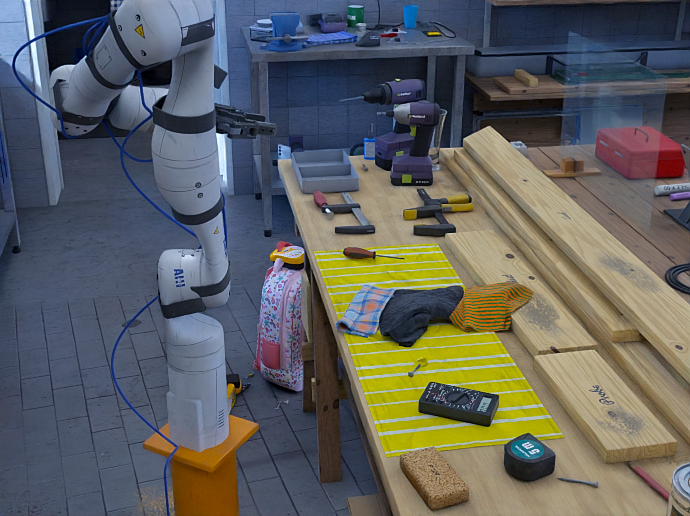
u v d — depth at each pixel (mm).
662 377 1671
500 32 4769
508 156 2646
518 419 1597
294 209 2500
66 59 6605
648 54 4720
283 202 4794
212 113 1276
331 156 2836
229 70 4617
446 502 1382
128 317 3650
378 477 2246
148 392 3159
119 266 4081
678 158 2785
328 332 2620
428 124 2600
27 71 4459
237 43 4571
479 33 4753
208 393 1498
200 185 1312
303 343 2874
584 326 1901
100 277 3979
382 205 2521
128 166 5311
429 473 1421
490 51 4625
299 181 2647
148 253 4208
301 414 3040
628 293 1855
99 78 1300
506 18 4745
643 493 1419
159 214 4640
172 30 1159
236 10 4508
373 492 2680
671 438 1502
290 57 4026
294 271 3061
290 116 4762
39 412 3049
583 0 4195
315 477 2742
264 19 4259
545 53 4799
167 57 1185
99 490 2687
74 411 3055
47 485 2707
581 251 2043
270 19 3965
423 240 2304
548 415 1608
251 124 1550
